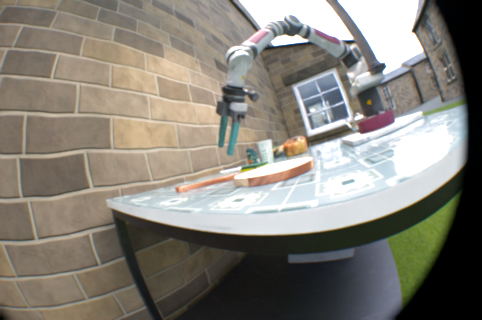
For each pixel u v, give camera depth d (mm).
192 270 704
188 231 237
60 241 352
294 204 144
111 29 760
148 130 799
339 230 102
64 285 272
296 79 3172
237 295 537
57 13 497
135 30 900
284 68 3361
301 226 123
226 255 924
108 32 741
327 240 108
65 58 536
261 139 1907
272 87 3443
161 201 353
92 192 517
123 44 806
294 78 3203
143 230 615
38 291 171
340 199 105
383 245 317
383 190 72
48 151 427
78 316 220
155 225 300
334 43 400
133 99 779
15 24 306
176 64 1112
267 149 726
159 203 331
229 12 3040
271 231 143
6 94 308
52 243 325
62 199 420
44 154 412
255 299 473
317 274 466
